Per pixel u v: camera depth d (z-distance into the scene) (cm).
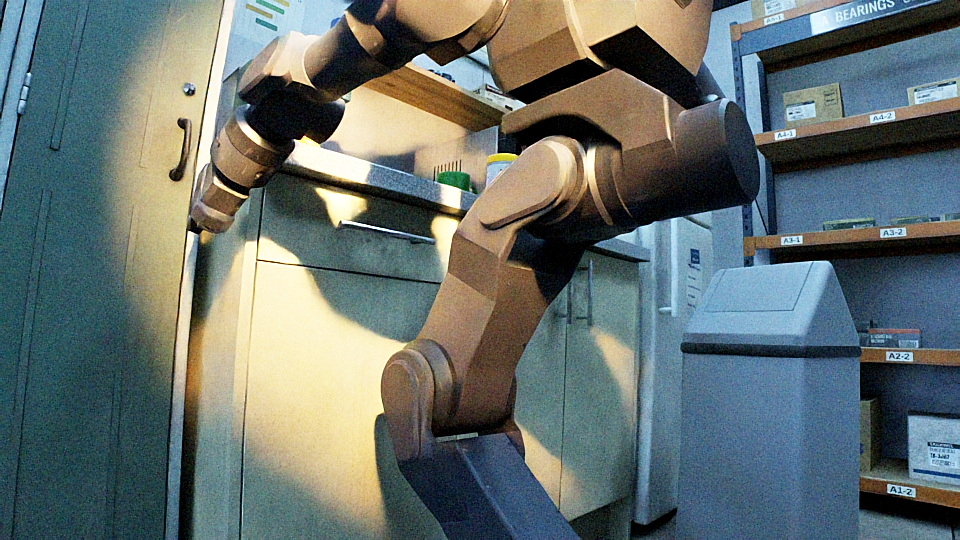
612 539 154.3
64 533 65.8
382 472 90.5
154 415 76.0
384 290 93.4
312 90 54.3
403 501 93.3
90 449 69.1
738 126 51.4
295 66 52.9
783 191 252.3
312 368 82.4
